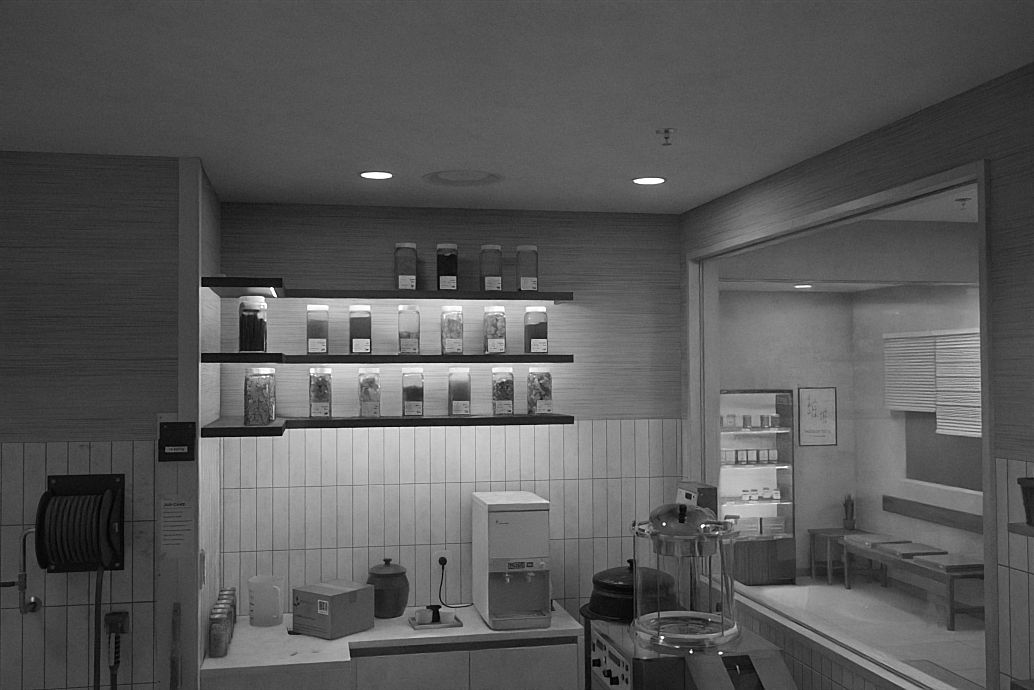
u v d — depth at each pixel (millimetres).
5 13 2053
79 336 3343
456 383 4271
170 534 3374
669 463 4686
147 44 2251
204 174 3660
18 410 3299
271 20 2102
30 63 2384
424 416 4341
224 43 2247
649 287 4690
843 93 2680
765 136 3168
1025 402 2440
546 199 4305
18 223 3315
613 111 2853
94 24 2121
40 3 1999
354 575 4385
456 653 3944
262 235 4347
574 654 4038
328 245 4401
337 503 4379
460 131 3081
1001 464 2525
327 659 3622
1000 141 2528
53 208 3338
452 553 4473
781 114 2897
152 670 3360
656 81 2560
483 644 4017
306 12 2057
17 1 1988
